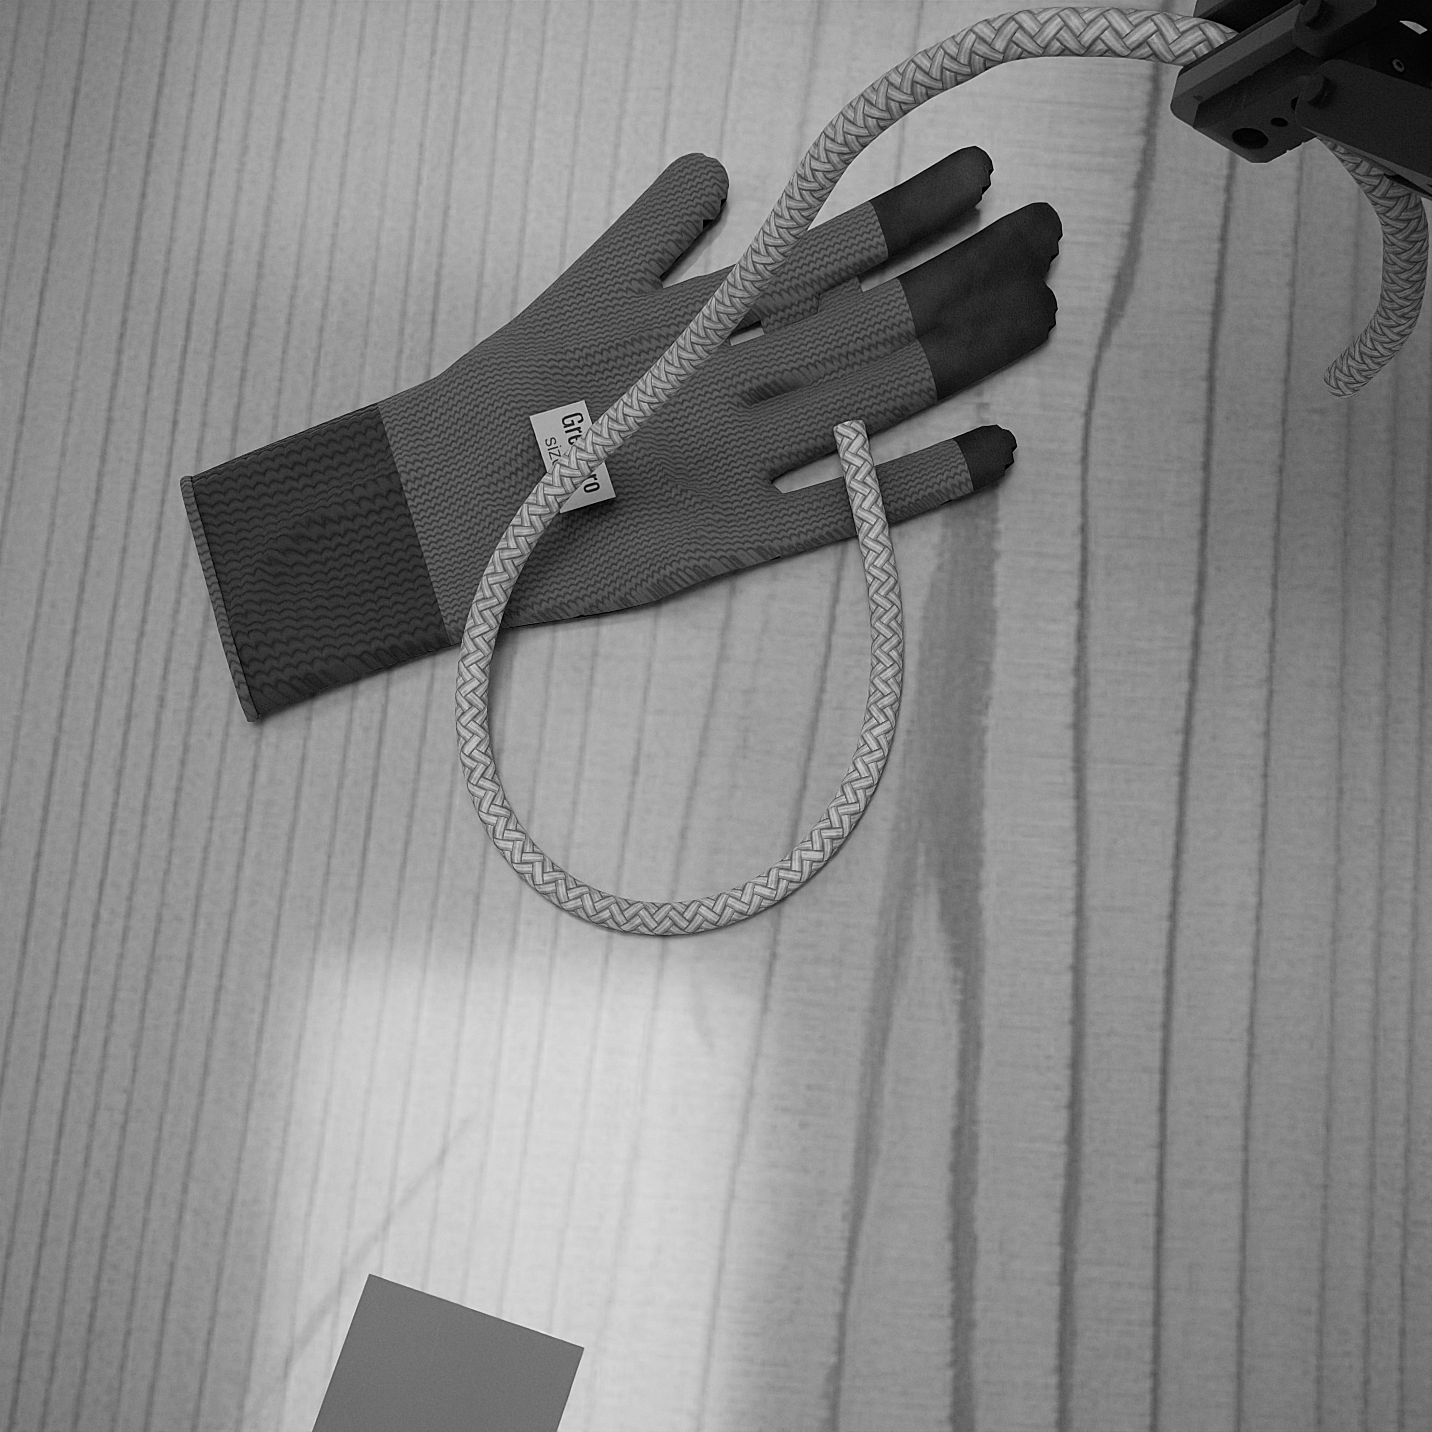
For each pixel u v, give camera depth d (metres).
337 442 0.685
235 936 0.659
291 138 0.720
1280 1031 0.655
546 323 0.693
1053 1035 0.654
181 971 0.657
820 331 0.694
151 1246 0.638
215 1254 0.638
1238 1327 0.635
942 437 0.697
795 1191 0.643
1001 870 0.666
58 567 0.685
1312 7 0.404
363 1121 0.647
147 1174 0.643
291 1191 0.642
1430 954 0.661
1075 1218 0.642
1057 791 0.671
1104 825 0.669
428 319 0.705
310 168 0.717
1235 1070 0.652
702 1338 0.634
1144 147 0.721
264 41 0.728
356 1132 0.646
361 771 0.671
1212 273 0.711
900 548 0.689
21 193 0.714
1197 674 0.680
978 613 0.684
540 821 0.668
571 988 0.656
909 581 0.686
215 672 0.678
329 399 0.699
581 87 0.724
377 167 0.717
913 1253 0.639
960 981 0.658
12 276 0.708
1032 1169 0.645
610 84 0.725
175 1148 0.645
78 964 0.657
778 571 0.687
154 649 0.680
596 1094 0.649
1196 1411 0.630
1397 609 0.685
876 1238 0.640
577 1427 0.628
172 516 0.690
